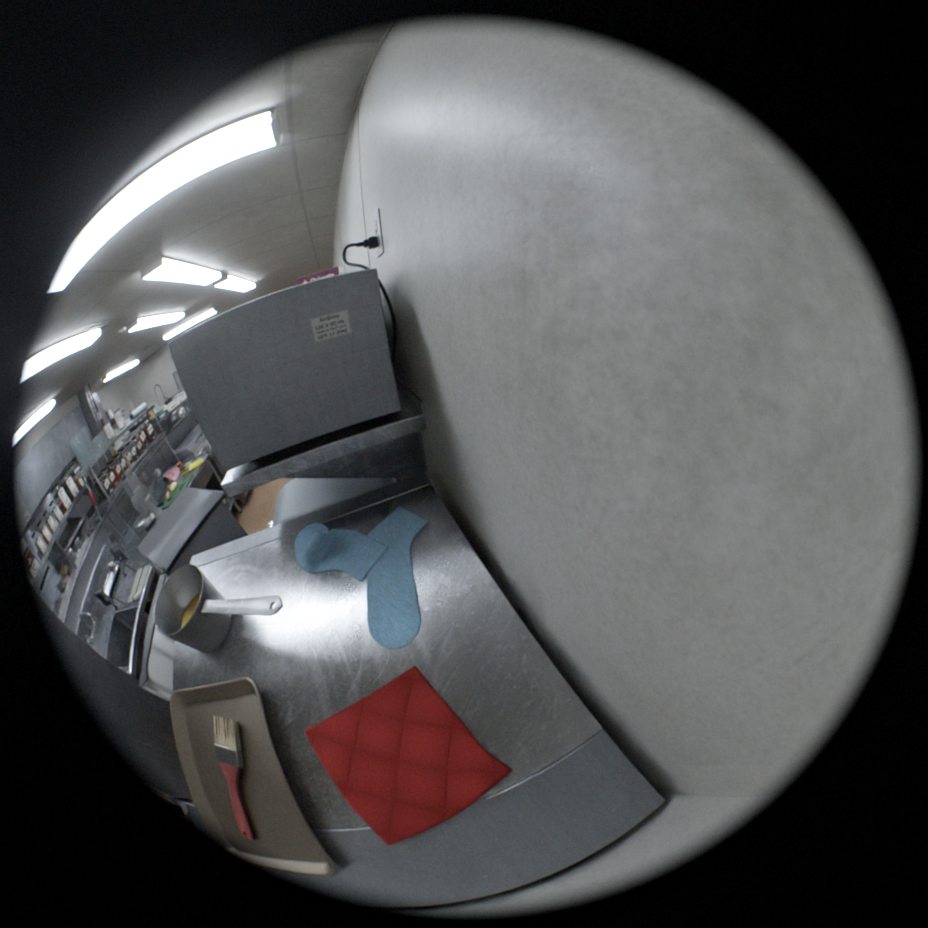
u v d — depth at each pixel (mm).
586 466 183
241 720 172
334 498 798
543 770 163
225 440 389
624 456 148
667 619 137
